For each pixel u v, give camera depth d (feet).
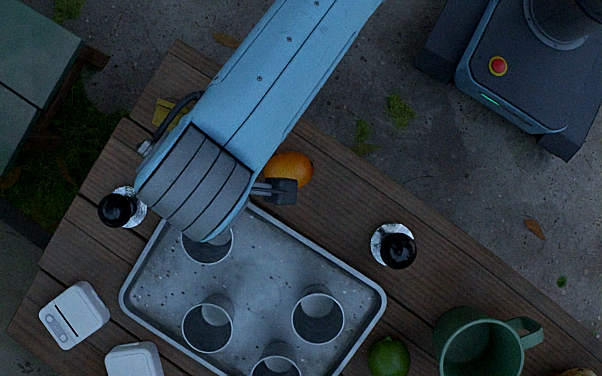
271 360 2.865
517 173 4.726
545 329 2.564
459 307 2.616
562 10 3.260
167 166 1.346
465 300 2.636
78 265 3.029
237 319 2.883
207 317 2.901
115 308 3.021
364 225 2.690
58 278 3.065
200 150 1.373
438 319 2.678
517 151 4.697
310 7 1.434
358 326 2.753
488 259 2.584
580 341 2.529
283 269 2.797
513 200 4.770
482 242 4.888
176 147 1.351
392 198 2.644
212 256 2.649
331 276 2.753
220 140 1.420
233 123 1.398
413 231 2.645
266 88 1.398
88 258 3.010
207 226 1.394
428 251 2.643
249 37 1.464
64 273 3.053
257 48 1.433
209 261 2.570
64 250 3.033
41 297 3.105
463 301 2.639
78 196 2.972
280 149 2.721
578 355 2.540
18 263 4.735
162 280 2.935
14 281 4.424
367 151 4.978
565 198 4.652
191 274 2.898
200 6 5.105
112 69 5.366
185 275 2.905
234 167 1.413
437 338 2.527
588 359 2.529
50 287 3.084
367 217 2.682
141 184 1.392
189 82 2.762
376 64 4.861
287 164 2.561
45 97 4.031
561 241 4.716
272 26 1.448
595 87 4.058
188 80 2.762
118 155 2.891
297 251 2.769
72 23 5.378
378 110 4.921
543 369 2.592
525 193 4.735
